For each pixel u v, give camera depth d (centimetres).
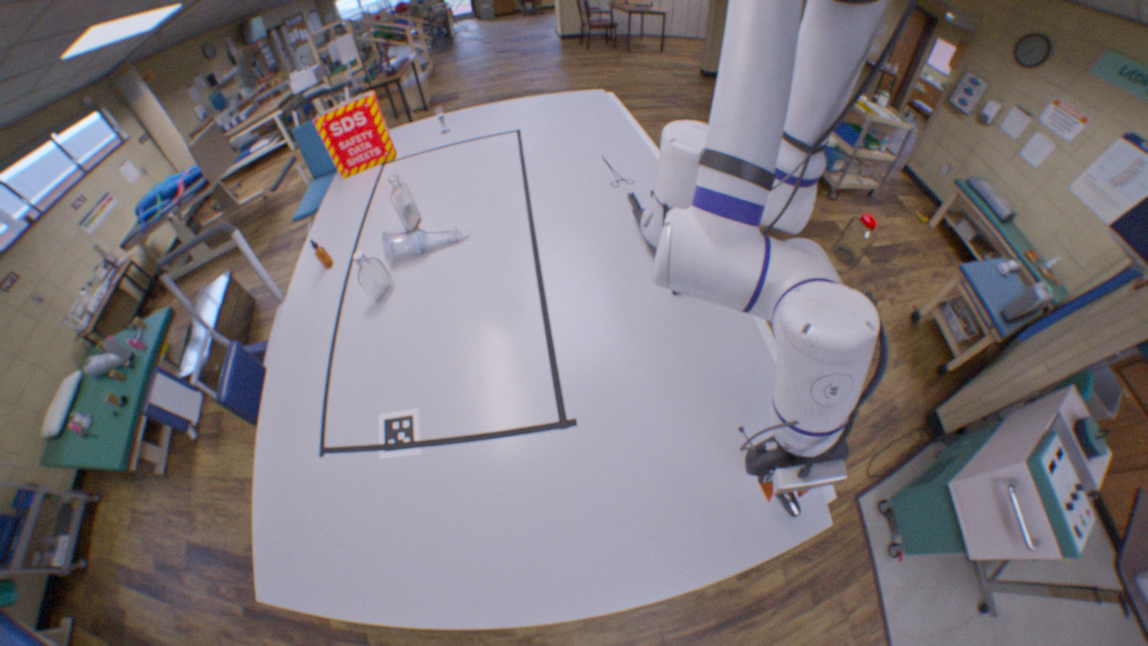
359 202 108.0
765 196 32.6
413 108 337.3
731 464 58.3
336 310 82.0
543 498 57.4
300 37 505.8
